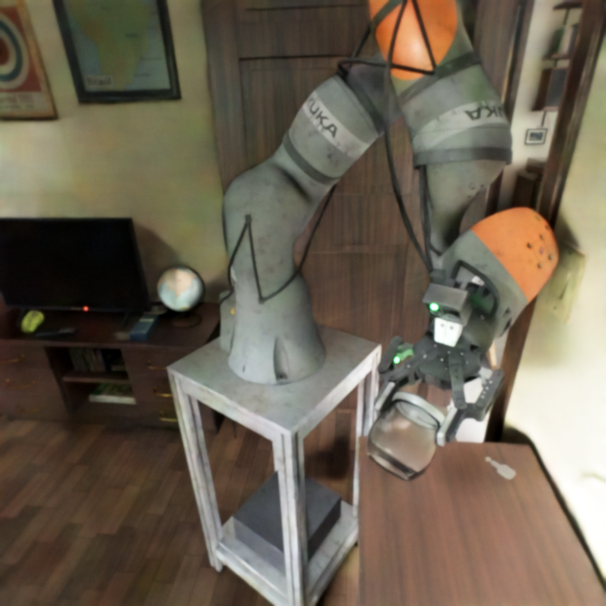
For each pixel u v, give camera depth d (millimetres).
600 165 562
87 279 1774
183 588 1267
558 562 534
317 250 1649
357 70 663
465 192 581
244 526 1190
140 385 1762
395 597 501
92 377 1828
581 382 595
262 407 821
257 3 1283
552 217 677
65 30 1531
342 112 648
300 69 1358
